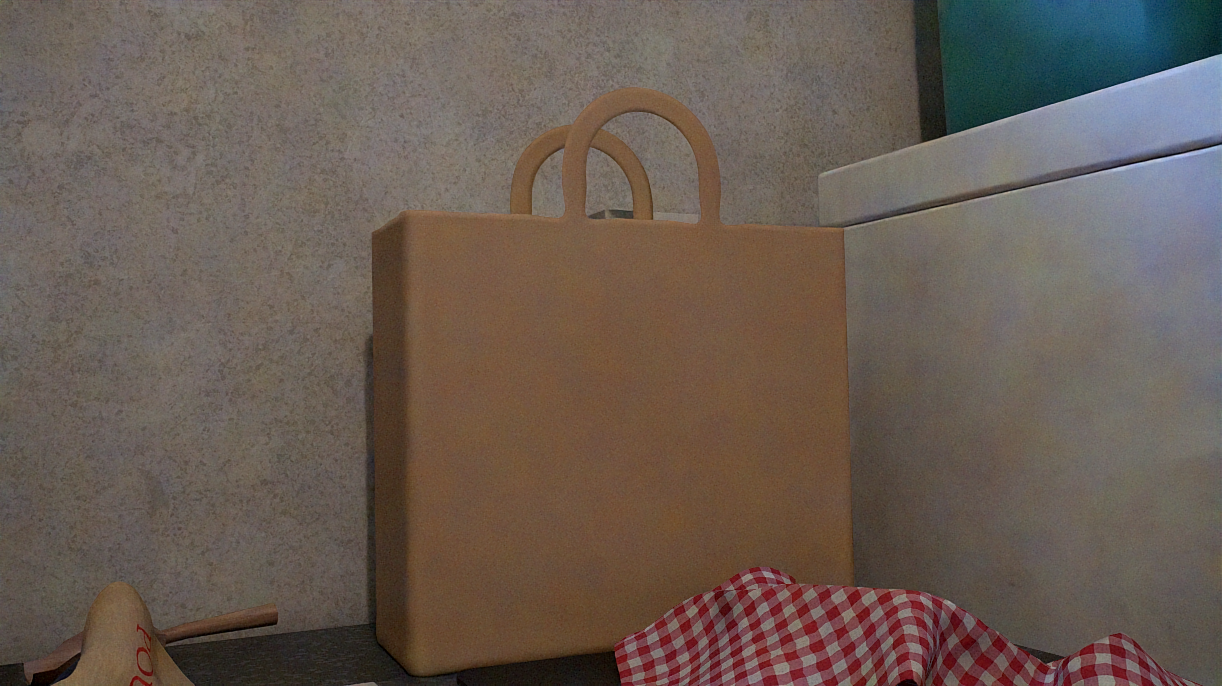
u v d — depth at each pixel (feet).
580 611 2.260
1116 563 2.204
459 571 2.166
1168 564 2.100
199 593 2.497
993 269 2.494
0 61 2.370
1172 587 2.092
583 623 2.261
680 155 3.093
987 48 2.892
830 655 1.732
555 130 2.658
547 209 2.910
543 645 2.222
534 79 2.910
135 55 2.488
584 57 2.977
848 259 2.956
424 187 2.767
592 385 2.291
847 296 2.960
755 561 2.422
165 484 2.476
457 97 2.815
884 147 3.411
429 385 2.155
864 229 2.897
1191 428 2.056
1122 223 2.190
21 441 2.356
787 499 2.460
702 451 2.384
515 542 2.212
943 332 2.637
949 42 3.016
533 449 2.235
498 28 2.872
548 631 2.230
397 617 2.246
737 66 3.189
